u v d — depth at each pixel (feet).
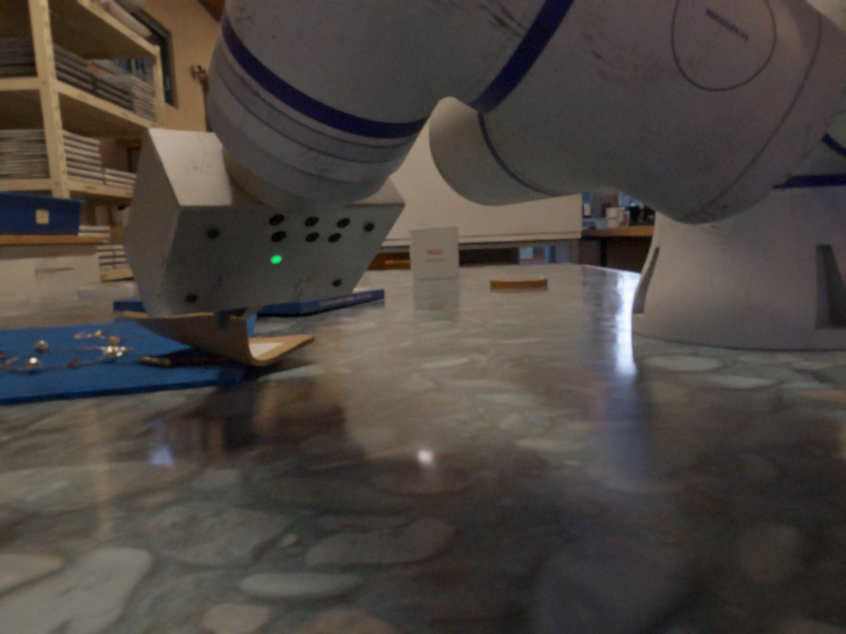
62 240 5.716
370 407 1.044
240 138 0.868
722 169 0.793
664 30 0.698
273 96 0.794
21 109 7.612
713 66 0.719
